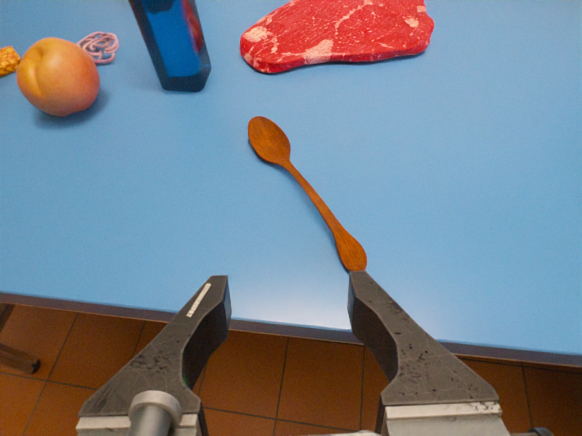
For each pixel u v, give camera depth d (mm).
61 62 378
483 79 452
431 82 451
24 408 922
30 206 365
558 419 879
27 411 919
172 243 338
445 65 468
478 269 316
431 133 404
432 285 310
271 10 550
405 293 307
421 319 295
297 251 331
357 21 496
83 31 534
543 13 529
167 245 337
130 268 326
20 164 396
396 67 468
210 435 882
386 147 395
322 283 314
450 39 499
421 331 161
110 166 391
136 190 373
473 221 342
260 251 332
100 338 1014
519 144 393
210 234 342
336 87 450
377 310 173
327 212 328
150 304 307
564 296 301
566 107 422
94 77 412
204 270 323
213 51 497
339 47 465
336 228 321
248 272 321
